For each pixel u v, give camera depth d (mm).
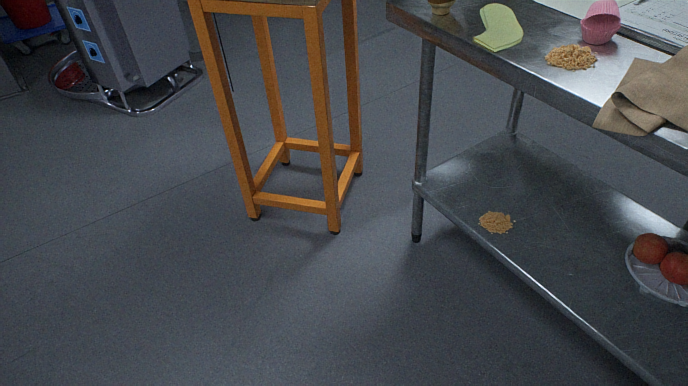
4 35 3026
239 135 1682
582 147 2182
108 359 1550
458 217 1505
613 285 1301
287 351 1537
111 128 2476
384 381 1451
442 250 1798
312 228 1910
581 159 2124
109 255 1863
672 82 846
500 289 1663
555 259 1371
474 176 1637
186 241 1895
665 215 1868
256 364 1511
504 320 1577
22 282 1792
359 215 1948
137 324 1637
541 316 1581
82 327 1640
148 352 1560
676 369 1131
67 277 1797
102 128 2480
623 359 1171
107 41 2295
